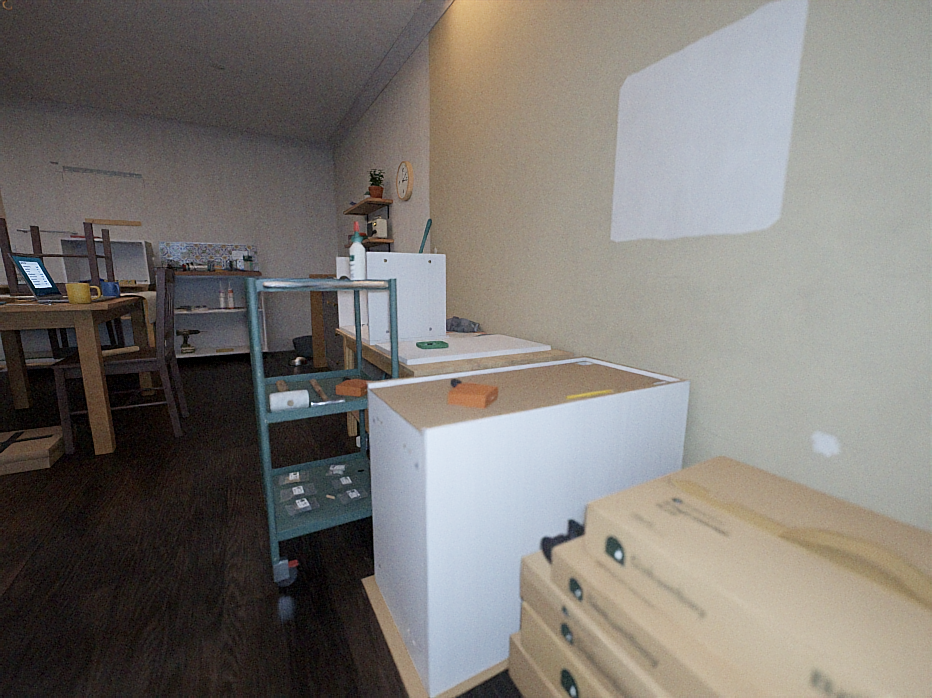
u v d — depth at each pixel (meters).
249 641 1.013
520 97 1.747
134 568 1.262
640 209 1.281
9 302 1.996
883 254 0.810
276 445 2.179
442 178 2.440
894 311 0.803
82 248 3.896
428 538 0.808
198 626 1.055
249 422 2.517
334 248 5.035
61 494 1.684
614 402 1.011
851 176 0.842
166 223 4.208
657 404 1.095
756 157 0.990
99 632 1.038
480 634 0.915
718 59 1.047
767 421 1.016
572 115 1.497
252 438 2.271
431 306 1.831
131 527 1.467
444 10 2.239
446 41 2.264
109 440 2.066
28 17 2.454
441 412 0.908
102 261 3.980
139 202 4.080
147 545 1.370
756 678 0.491
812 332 0.921
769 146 0.964
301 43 2.714
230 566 1.273
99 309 1.908
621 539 0.657
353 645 1.003
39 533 1.430
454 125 2.263
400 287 1.748
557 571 0.731
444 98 2.338
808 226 0.912
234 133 4.345
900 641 0.446
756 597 0.507
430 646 0.852
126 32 2.601
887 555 0.535
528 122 1.715
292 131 4.376
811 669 0.440
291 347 4.957
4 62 2.978
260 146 4.499
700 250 1.127
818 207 0.893
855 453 0.873
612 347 1.422
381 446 1.040
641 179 1.269
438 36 2.340
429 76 2.481
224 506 1.603
